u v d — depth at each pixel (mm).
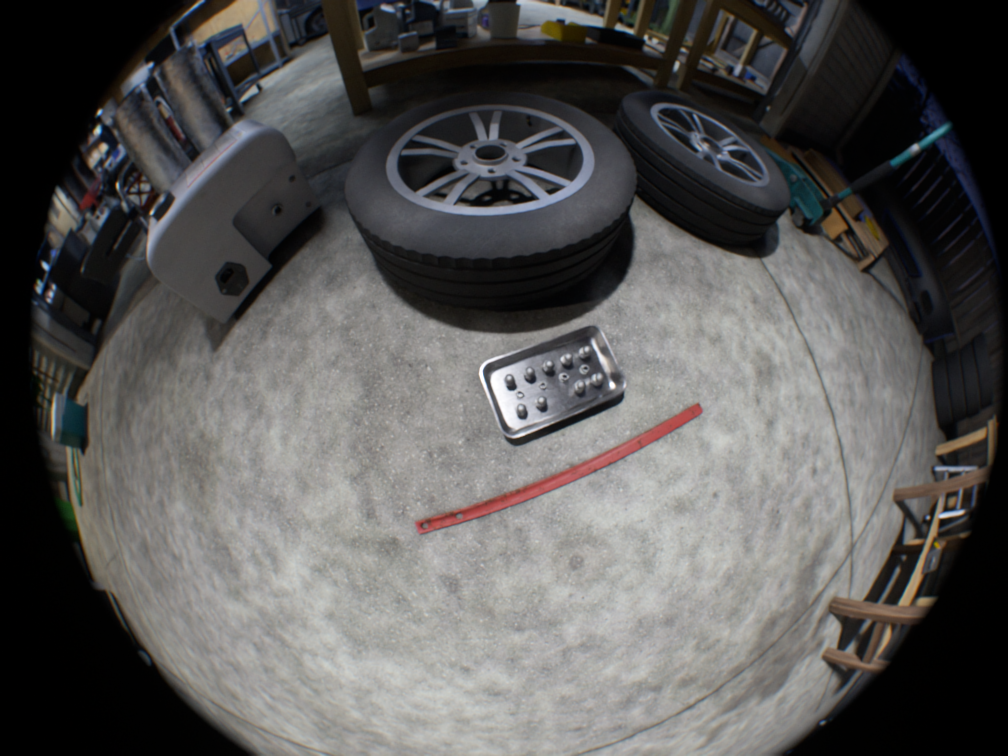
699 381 573
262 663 239
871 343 665
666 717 254
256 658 240
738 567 427
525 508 480
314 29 2214
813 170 882
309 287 607
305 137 861
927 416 551
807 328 648
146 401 447
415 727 246
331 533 433
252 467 455
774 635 325
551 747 231
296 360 545
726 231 649
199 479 415
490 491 488
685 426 540
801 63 581
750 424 543
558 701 313
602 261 607
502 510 477
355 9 651
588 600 417
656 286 647
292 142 855
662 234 707
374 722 231
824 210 692
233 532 389
